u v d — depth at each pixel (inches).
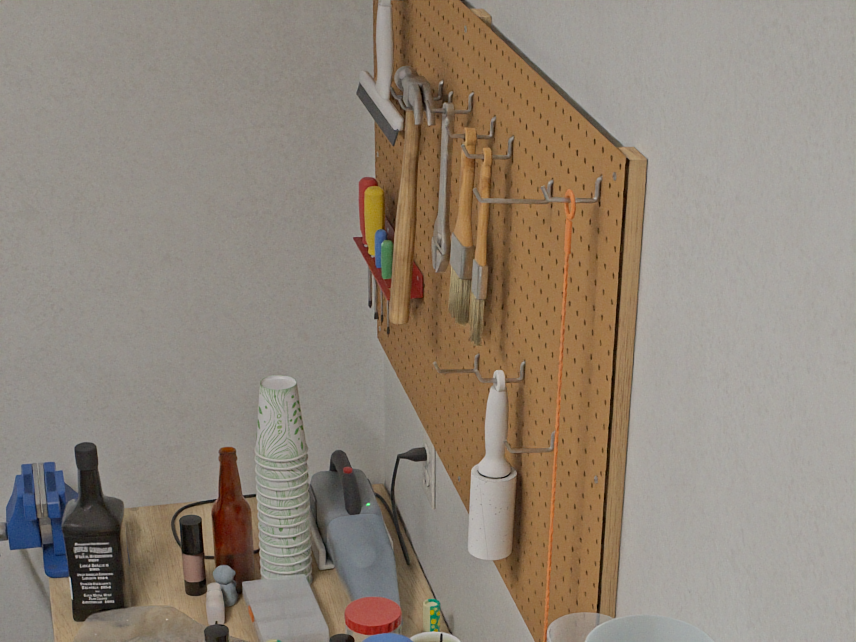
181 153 103.12
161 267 106.43
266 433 99.83
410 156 84.89
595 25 64.24
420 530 108.12
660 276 60.60
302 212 106.91
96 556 99.43
